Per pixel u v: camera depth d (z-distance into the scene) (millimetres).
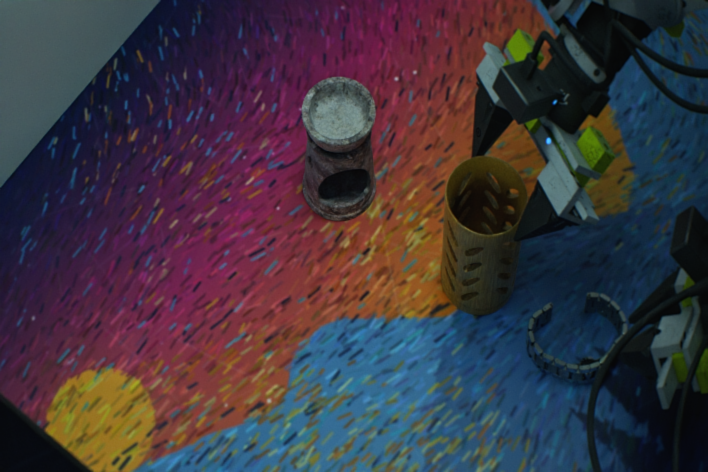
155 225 1457
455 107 1506
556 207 1224
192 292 1410
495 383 1326
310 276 1408
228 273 1418
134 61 1579
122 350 1381
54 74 1502
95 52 1553
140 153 1509
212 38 1587
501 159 1465
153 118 1533
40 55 1466
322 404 1331
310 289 1400
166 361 1370
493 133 1324
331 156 1385
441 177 1459
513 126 1487
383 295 1389
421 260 1407
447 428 1306
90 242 1453
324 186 1459
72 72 1530
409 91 1523
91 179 1496
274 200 1461
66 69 1518
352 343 1363
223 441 1320
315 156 1400
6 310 1417
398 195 1451
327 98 1411
